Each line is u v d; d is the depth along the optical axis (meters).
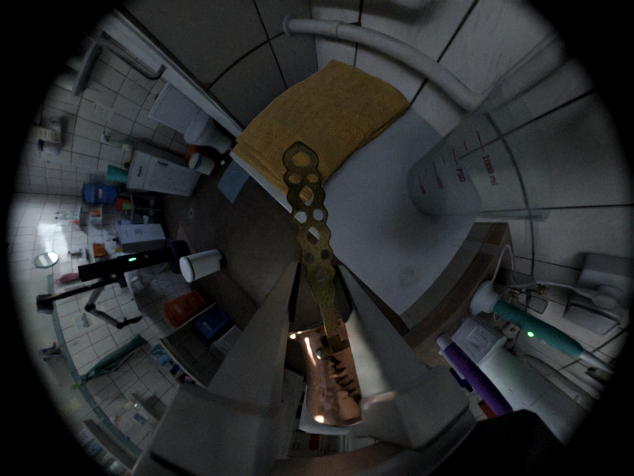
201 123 0.430
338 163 0.137
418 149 0.132
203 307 1.107
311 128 0.125
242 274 1.072
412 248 0.159
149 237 0.789
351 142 0.128
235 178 0.923
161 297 0.747
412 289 0.169
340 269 0.064
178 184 0.724
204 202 0.996
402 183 0.146
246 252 1.028
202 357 0.732
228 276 1.099
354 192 0.155
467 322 0.117
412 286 0.168
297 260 0.994
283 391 0.860
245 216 0.976
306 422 0.315
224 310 1.207
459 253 0.184
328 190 0.158
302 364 1.247
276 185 0.151
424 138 0.126
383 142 0.138
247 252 1.026
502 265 0.099
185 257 0.655
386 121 0.117
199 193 0.986
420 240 0.156
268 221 0.964
